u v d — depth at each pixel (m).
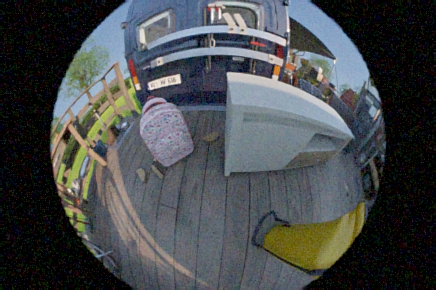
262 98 0.243
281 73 0.692
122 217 0.318
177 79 0.859
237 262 0.234
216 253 0.294
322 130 0.278
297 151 0.394
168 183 0.585
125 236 0.208
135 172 0.605
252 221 0.430
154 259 0.169
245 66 0.729
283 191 0.529
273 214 0.435
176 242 0.323
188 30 0.348
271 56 0.483
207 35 0.409
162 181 0.590
